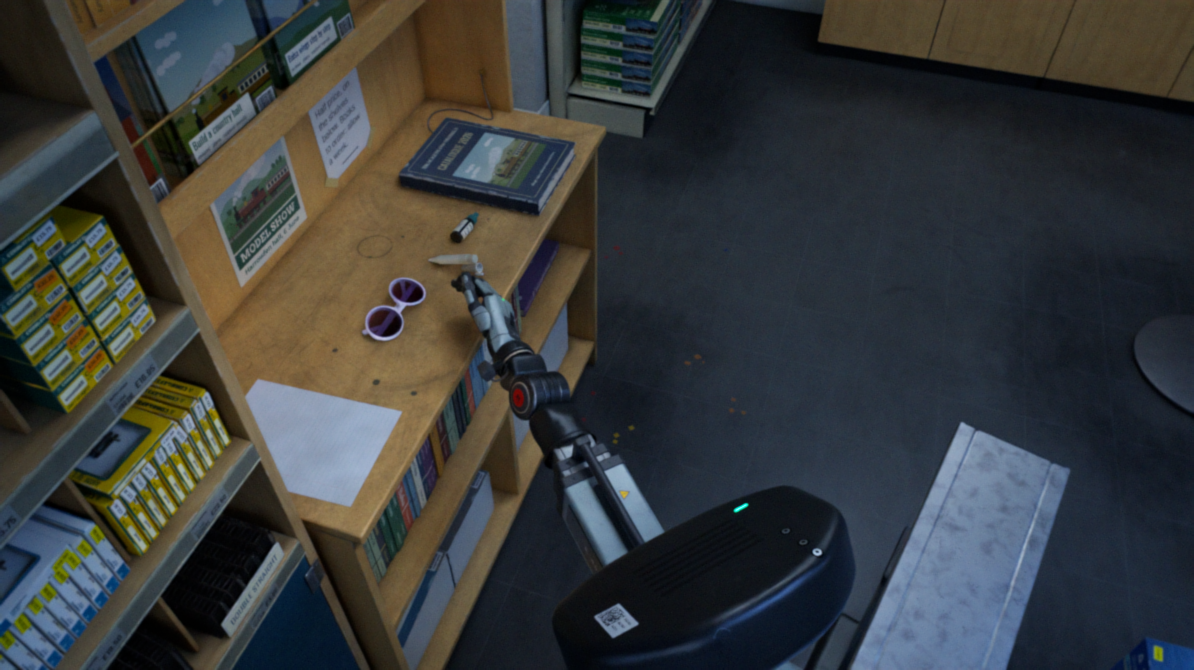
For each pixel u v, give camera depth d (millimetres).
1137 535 2067
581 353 2345
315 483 1244
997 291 2661
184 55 1179
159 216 780
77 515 838
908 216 2918
